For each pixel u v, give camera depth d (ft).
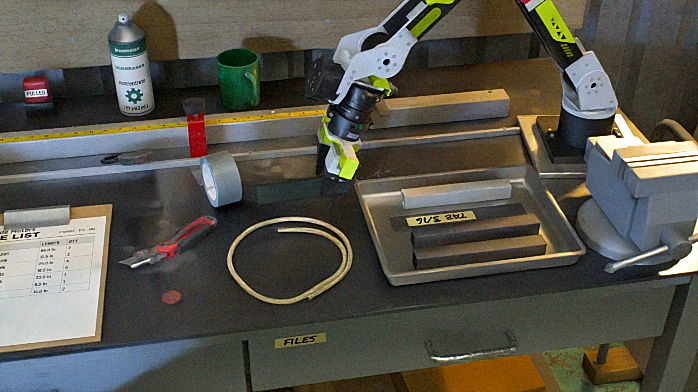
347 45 4.485
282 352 4.231
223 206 4.664
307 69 6.253
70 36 5.504
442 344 4.409
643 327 4.621
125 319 3.945
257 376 4.295
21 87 5.881
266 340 4.165
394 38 4.305
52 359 3.950
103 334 3.866
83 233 4.447
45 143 4.974
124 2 5.442
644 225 4.075
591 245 4.373
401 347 4.366
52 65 5.592
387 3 5.776
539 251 4.271
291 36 5.785
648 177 3.941
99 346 3.806
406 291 4.108
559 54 4.609
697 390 6.699
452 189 4.633
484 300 4.083
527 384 6.297
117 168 4.907
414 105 5.308
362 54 4.290
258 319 3.948
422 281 4.137
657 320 4.610
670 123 5.998
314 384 6.516
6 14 5.348
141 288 4.119
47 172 4.856
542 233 4.458
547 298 4.320
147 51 5.657
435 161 5.035
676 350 4.716
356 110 4.497
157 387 4.211
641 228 4.107
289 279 4.176
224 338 4.072
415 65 6.431
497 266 4.159
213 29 5.654
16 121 5.392
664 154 4.094
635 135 5.282
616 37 6.528
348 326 4.177
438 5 4.252
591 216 4.469
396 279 4.088
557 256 4.173
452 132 5.303
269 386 4.351
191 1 5.519
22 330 3.868
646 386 5.025
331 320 3.975
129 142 5.071
